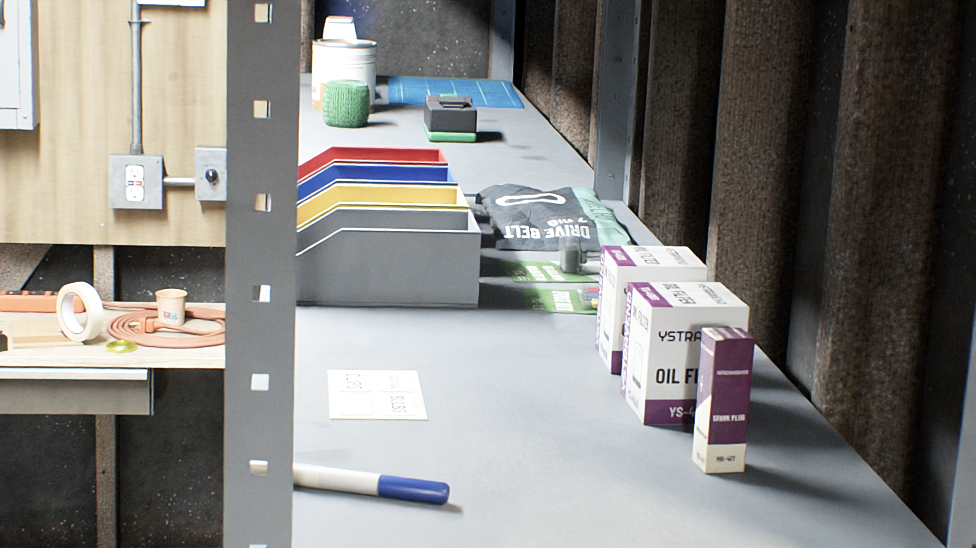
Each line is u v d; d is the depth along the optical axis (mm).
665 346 1270
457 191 1799
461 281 1595
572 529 1074
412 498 1104
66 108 3343
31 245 3490
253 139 877
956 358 1374
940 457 1406
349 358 1421
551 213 1946
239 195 884
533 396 1342
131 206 3357
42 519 3661
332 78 2768
